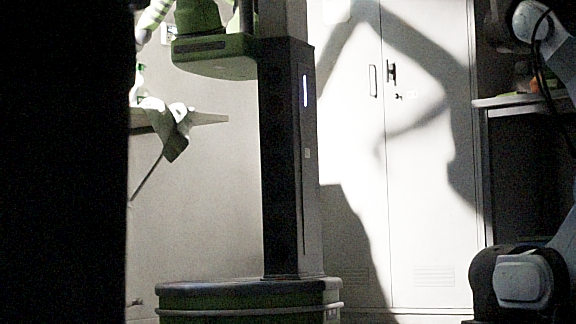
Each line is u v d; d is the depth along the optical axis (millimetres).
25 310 983
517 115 4625
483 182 4522
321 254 3948
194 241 5082
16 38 979
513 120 4600
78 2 1032
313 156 3924
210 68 3922
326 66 5035
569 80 2321
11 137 978
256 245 5382
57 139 1014
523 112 4347
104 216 1050
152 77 4960
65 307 1015
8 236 973
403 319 4754
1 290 966
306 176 3851
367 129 4882
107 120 1058
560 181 4840
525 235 4383
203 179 5150
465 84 4573
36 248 994
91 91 1044
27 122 991
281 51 3794
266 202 3790
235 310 3614
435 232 4648
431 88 4677
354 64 4935
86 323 1032
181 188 5045
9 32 973
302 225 3798
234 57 3713
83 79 1038
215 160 5216
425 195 4684
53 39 1009
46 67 1002
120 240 1065
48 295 1002
